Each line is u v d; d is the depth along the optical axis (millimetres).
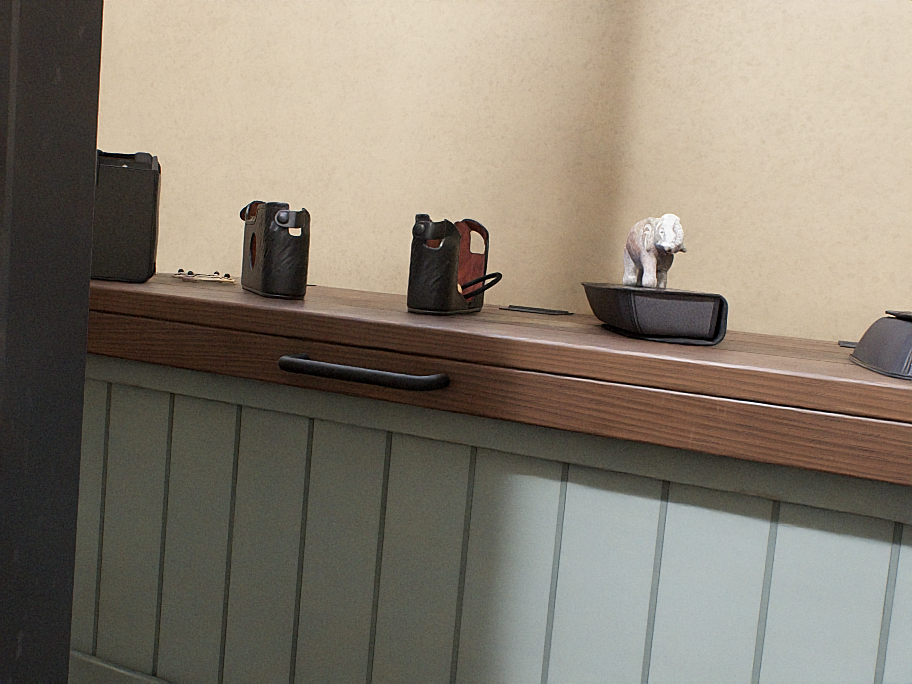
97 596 795
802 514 557
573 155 992
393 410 659
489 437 630
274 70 1143
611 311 697
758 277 921
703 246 941
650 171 959
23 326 305
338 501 691
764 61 909
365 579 685
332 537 695
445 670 661
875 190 874
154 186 812
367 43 1088
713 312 649
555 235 1005
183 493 752
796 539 559
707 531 580
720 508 576
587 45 980
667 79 948
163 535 761
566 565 620
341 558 693
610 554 607
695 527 583
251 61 1156
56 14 302
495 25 1021
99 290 731
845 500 539
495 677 645
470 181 1043
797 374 520
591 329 736
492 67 1025
